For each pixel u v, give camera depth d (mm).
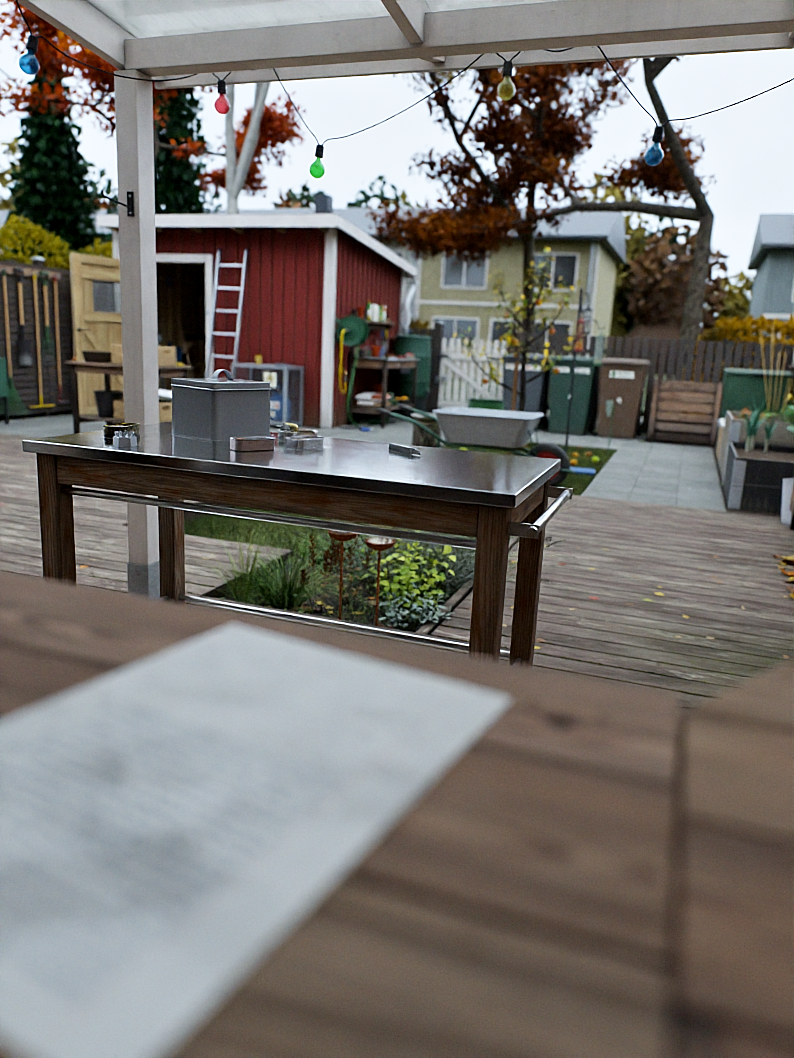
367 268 10527
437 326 11789
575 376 10439
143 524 3169
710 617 3454
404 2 2274
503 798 362
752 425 6569
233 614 582
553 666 2832
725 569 4249
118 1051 225
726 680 2787
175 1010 239
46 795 345
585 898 299
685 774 391
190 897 288
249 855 312
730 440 7012
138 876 297
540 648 2998
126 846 314
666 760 403
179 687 456
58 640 518
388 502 1622
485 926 282
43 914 276
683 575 4090
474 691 471
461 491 1538
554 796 366
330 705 443
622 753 408
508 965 264
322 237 9450
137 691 449
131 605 590
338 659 508
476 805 356
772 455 6563
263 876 301
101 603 591
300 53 2586
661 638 3166
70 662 485
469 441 6558
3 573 650
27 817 329
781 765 404
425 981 256
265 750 392
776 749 421
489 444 6510
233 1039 232
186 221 9679
